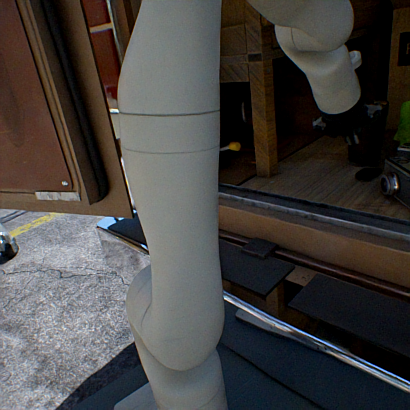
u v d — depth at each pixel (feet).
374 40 4.076
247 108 4.547
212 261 1.162
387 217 2.144
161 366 1.430
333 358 1.701
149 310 1.216
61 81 2.568
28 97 2.634
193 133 0.969
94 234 6.379
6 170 3.095
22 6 2.334
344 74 1.829
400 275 1.952
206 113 0.986
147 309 1.237
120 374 3.544
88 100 2.711
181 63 0.900
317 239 2.236
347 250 2.119
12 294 5.062
